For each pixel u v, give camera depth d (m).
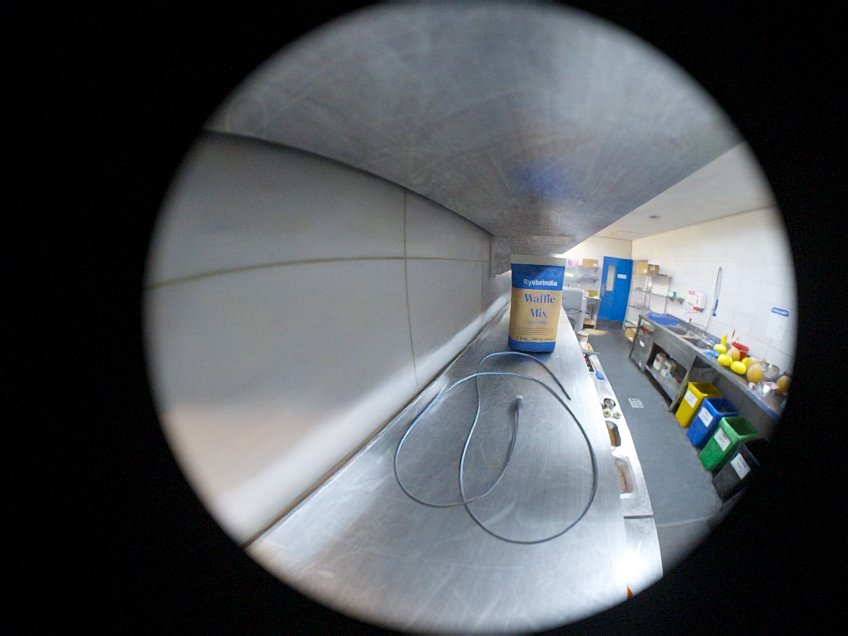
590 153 0.087
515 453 0.176
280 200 0.074
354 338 0.157
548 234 0.438
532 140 0.087
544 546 0.072
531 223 0.337
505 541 0.081
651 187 0.101
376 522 0.090
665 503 0.495
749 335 0.617
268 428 0.074
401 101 0.053
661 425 1.208
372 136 0.077
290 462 0.083
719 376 0.960
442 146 0.099
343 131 0.064
